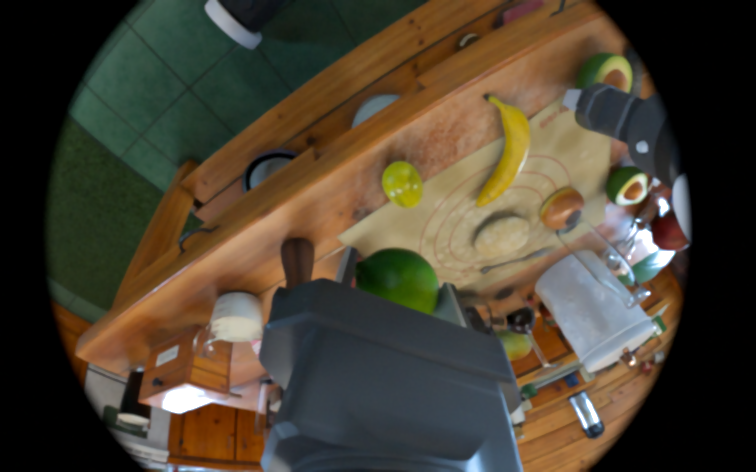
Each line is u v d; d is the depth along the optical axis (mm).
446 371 106
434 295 175
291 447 75
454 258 581
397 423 82
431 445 77
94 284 1570
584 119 297
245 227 423
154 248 831
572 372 1789
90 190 1175
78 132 986
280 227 435
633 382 1715
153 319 528
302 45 1009
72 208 1204
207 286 493
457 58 467
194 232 554
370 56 896
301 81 1098
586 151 452
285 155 1006
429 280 173
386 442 71
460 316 156
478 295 715
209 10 742
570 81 358
